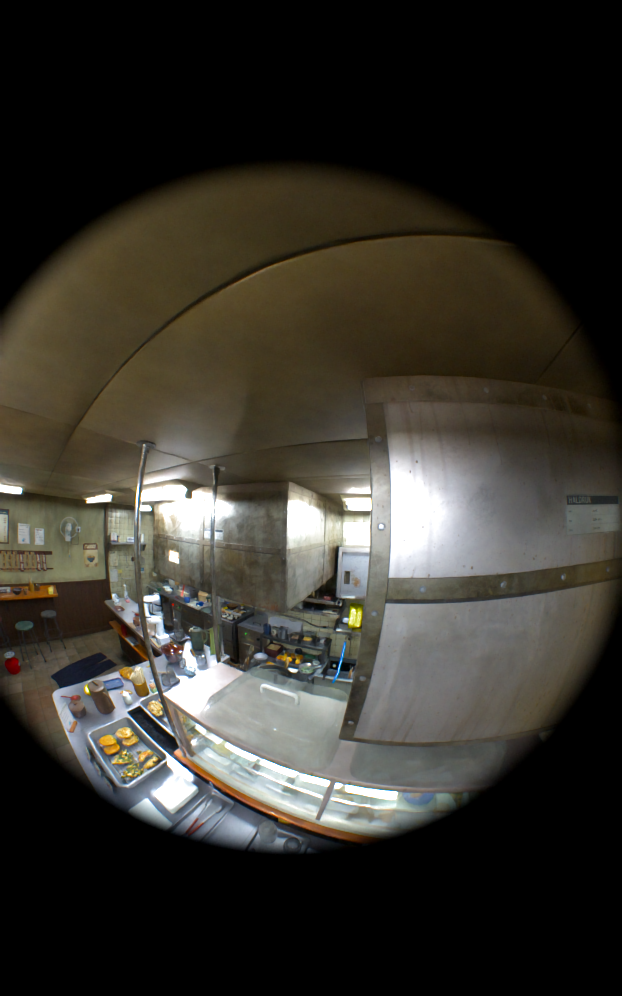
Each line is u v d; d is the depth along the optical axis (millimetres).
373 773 206
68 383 196
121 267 70
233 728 358
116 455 612
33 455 447
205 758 385
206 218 53
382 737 199
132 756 369
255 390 327
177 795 246
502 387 180
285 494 1076
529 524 164
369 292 128
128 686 880
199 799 268
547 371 115
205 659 1460
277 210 53
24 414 212
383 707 214
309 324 184
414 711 191
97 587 2689
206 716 405
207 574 1252
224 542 1211
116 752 339
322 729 388
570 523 125
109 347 165
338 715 444
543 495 154
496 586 177
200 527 1298
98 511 2869
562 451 135
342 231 69
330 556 1792
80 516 2529
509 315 84
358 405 359
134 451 593
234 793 289
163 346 196
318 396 342
